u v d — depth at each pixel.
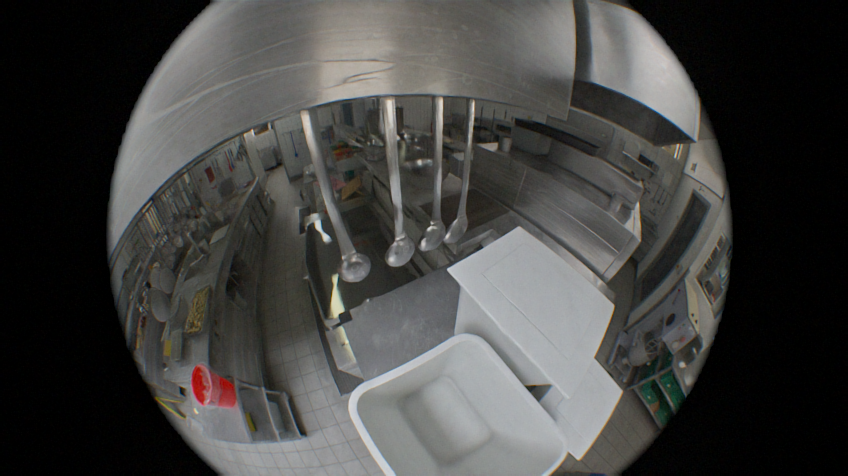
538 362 0.164
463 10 0.107
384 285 1.150
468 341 0.225
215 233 1.566
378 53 0.119
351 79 0.126
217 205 2.130
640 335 0.846
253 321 1.467
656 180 1.540
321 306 1.013
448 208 0.835
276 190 4.462
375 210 1.900
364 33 0.099
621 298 1.759
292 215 3.429
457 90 0.183
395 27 0.105
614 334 1.387
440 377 0.361
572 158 0.652
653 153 1.407
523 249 0.307
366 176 2.197
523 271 0.270
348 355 0.846
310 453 0.682
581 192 0.542
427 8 0.097
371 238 1.473
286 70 0.089
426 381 0.319
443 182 1.040
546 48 0.181
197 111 0.054
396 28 0.106
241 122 0.092
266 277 2.217
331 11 0.068
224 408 0.362
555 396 0.197
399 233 0.338
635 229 0.376
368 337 0.443
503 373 0.184
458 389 0.335
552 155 0.742
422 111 5.752
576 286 0.238
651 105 0.128
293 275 2.290
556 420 0.159
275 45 0.067
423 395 0.329
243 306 1.578
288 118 3.726
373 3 0.077
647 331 0.843
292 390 1.171
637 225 0.396
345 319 0.475
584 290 0.231
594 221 0.498
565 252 0.618
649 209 1.876
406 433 0.222
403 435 0.203
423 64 0.145
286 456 0.550
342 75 0.119
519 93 0.227
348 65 0.115
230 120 0.084
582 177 0.646
